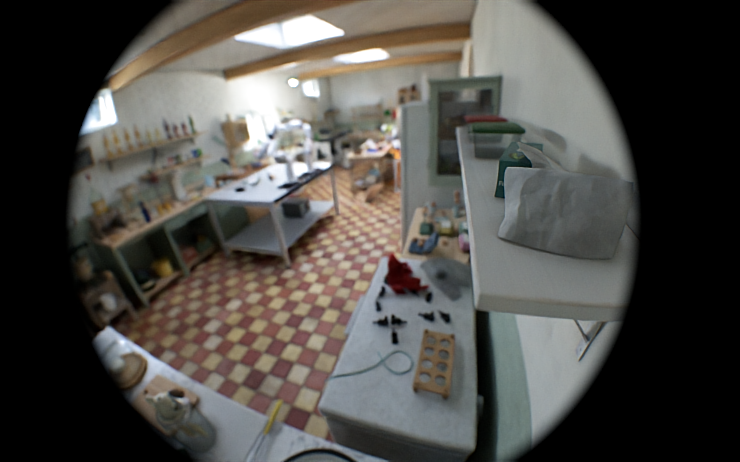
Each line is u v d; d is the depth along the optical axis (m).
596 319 0.183
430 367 0.936
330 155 6.907
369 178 5.321
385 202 4.661
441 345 0.969
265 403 1.636
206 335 2.229
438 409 0.790
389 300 1.285
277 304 2.540
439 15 2.384
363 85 7.391
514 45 0.868
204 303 2.637
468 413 0.761
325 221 4.190
